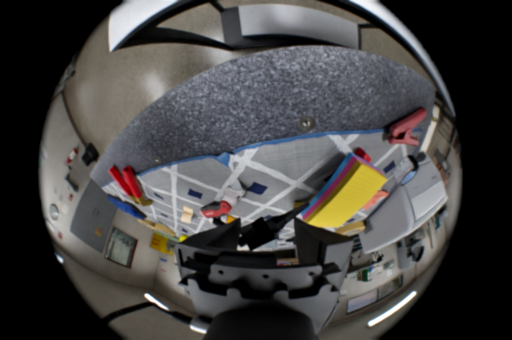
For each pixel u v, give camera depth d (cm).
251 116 12.6
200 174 20.1
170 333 47.8
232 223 11.5
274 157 16.3
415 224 11.4
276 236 34.1
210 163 17.9
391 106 8.2
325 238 6.7
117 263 140.6
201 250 5.9
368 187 12.0
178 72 71.4
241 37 46.3
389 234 20.8
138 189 24.2
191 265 5.1
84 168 117.0
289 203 24.8
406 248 86.9
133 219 237.8
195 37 20.9
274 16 30.1
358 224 33.9
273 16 30.2
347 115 10.9
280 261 161.7
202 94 11.0
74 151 81.7
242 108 12.0
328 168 17.0
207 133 14.5
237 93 10.9
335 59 7.0
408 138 8.5
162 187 24.6
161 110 12.0
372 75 6.7
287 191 21.7
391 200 22.3
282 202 24.8
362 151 12.5
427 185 12.7
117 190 32.7
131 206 38.1
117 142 15.6
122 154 17.9
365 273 121.0
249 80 9.9
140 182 24.7
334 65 7.5
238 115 12.6
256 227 11.8
